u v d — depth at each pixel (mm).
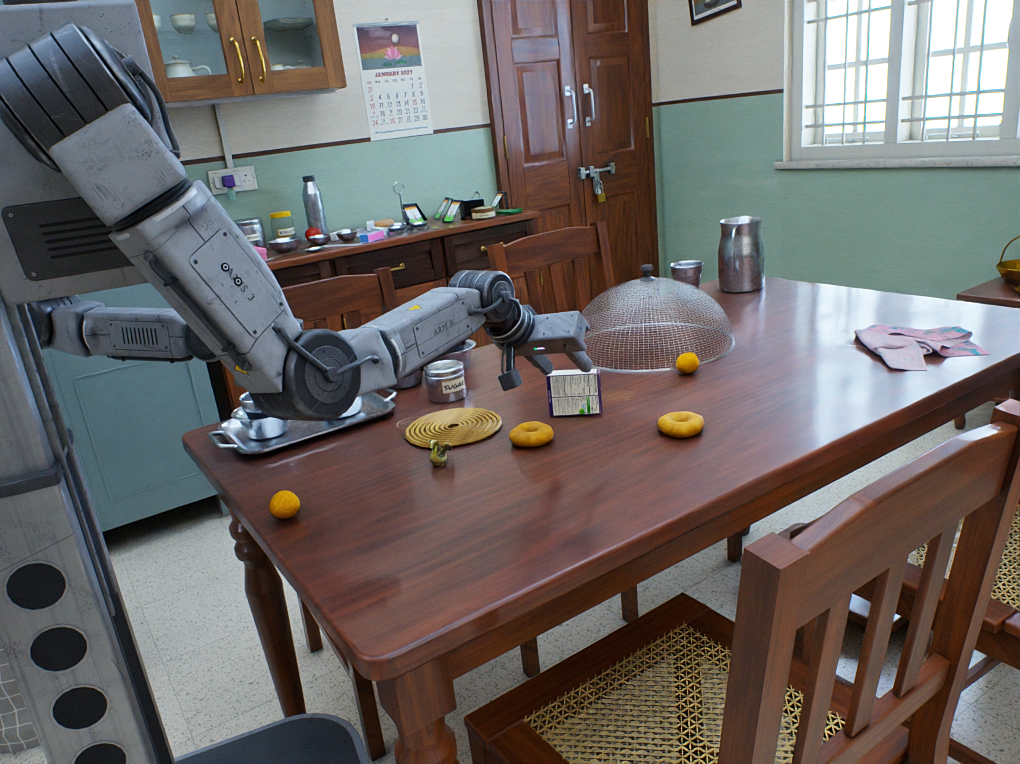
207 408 2657
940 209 3029
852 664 1753
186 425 2632
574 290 4023
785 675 610
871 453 1261
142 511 2616
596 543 910
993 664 1468
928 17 3010
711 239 4033
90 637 946
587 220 3954
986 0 2761
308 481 1164
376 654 762
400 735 875
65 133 637
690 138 3968
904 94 3106
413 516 1023
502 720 1072
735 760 647
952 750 1291
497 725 1064
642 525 937
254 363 773
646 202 4140
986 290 2659
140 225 683
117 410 2503
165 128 711
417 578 882
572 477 1079
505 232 3220
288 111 3077
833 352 1448
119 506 2572
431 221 3328
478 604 822
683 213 4146
